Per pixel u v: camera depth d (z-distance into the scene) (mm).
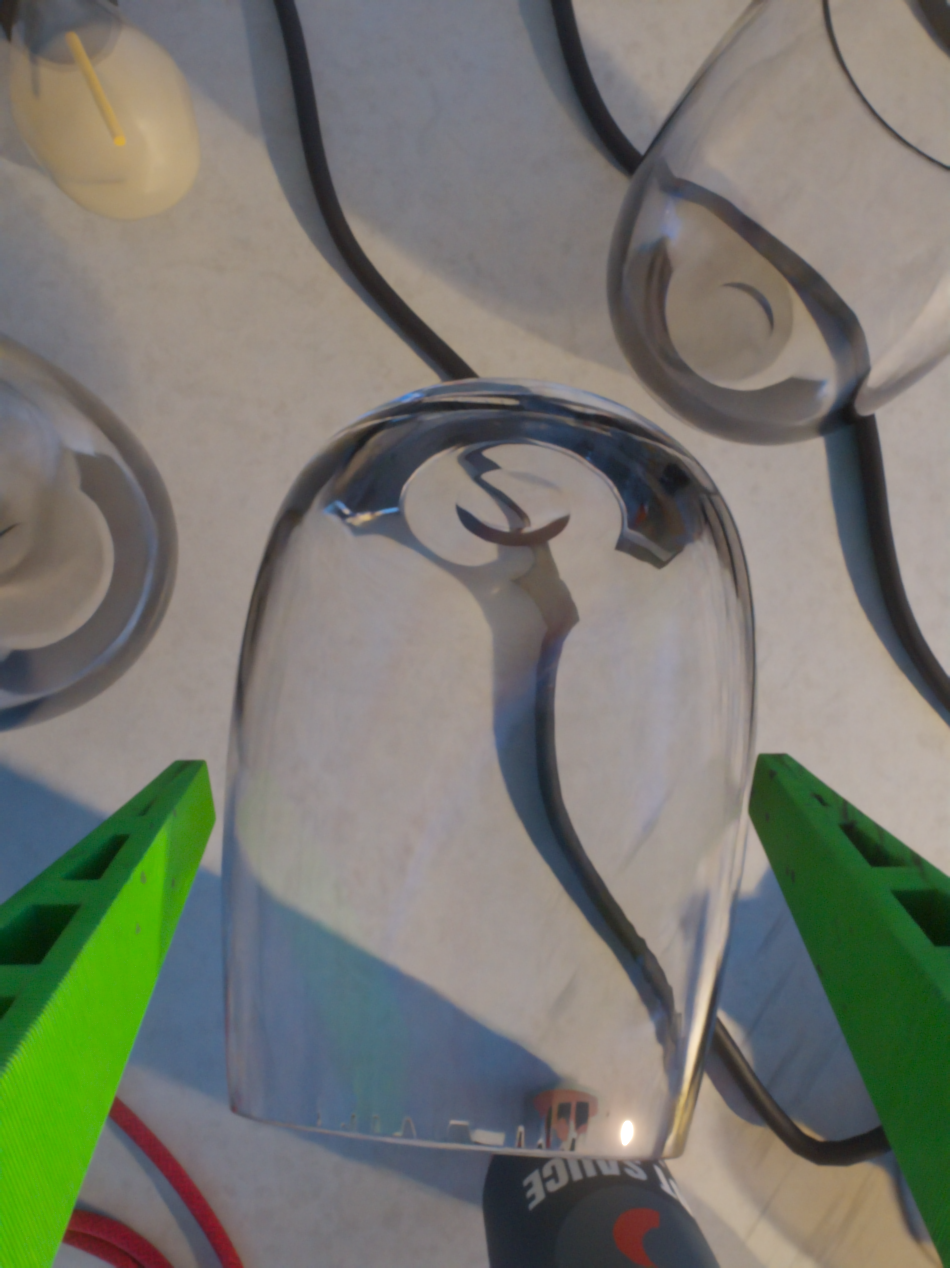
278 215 227
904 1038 70
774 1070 222
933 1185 65
